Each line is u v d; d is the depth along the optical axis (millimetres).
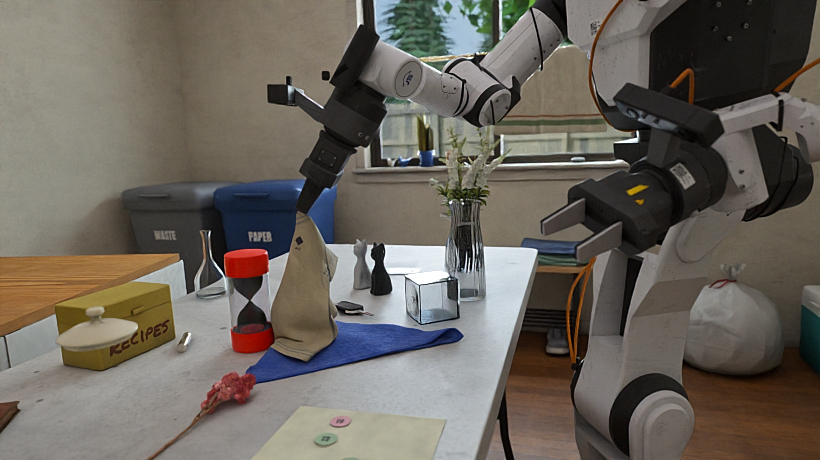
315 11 3051
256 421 661
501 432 1591
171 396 737
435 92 905
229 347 909
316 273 859
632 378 855
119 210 2923
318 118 831
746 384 2288
